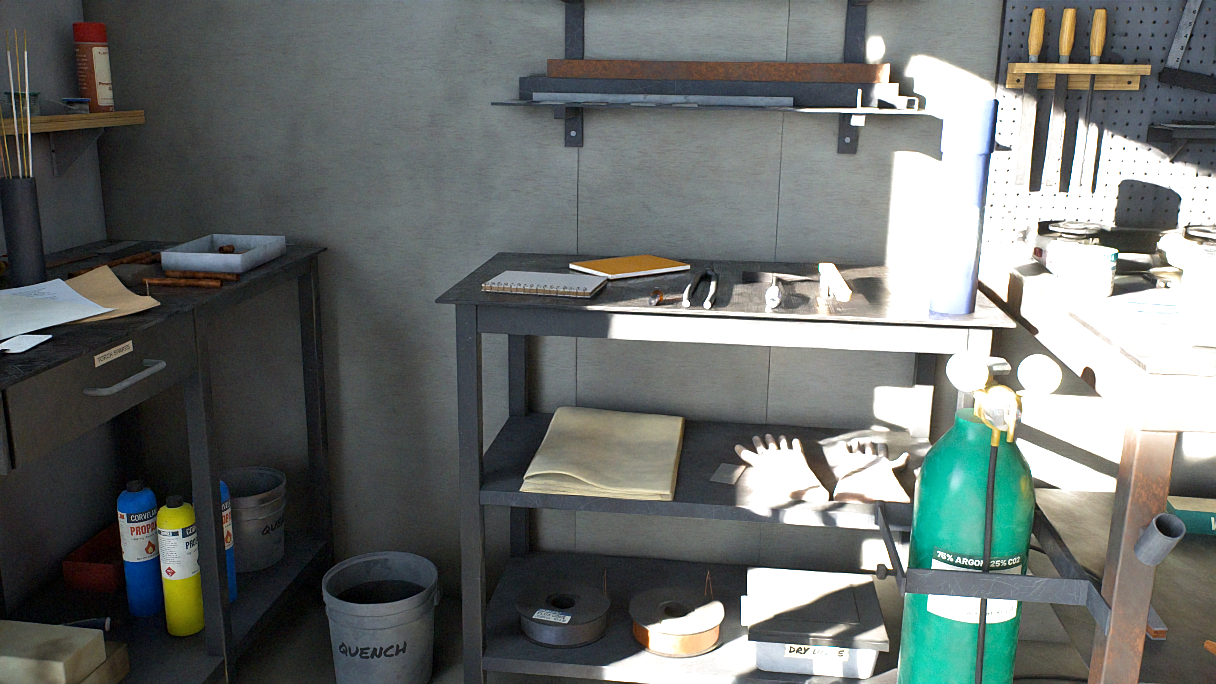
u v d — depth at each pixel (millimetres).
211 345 2539
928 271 2220
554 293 1913
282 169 2408
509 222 2376
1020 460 1558
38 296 1825
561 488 1978
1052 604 1838
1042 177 2197
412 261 2426
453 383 2489
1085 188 2192
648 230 2343
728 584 2391
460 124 2334
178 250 2148
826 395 2389
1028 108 2128
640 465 2105
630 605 2180
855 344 1838
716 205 2312
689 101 2174
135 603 2160
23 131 1856
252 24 2334
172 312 1743
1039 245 1984
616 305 1848
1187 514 2129
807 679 2021
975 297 1837
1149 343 1440
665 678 2043
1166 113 2156
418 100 2332
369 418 2537
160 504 2665
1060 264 1773
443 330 2459
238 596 2261
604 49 2257
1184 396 1337
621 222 2346
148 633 2108
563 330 1894
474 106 2321
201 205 2453
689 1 2212
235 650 2080
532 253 2359
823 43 2201
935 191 2249
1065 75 2105
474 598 2047
